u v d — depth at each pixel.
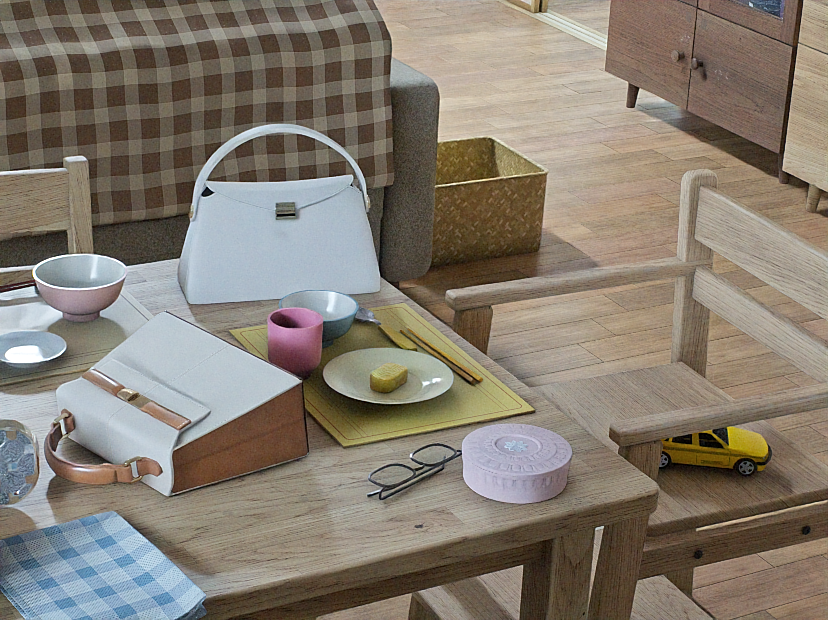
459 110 5.797
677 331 2.880
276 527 2.022
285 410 2.120
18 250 3.752
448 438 2.226
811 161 4.986
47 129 3.631
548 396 2.759
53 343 2.376
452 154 4.892
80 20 3.698
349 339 2.456
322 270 2.579
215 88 3.780
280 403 2.112
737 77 5.316
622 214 5.039
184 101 3.755
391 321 2.514
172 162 3.771
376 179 3.989
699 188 2.789
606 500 2.108
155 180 3.762
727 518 2.481
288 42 3.839
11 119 3.592
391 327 2.496
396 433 2.222
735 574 3.399
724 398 2.780
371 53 3.914
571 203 5.098
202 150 3.794
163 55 3.718
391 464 2.123
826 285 2.551
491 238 4.686
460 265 4.665
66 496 2.062
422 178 4.148
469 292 2.686
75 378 2.326
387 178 3.999
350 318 2.404
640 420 2.344
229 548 1.979
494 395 2.326
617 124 5.741
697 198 2.794
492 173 4.939
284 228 2.556
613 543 2.380
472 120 5.713
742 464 2.556
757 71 5.237
